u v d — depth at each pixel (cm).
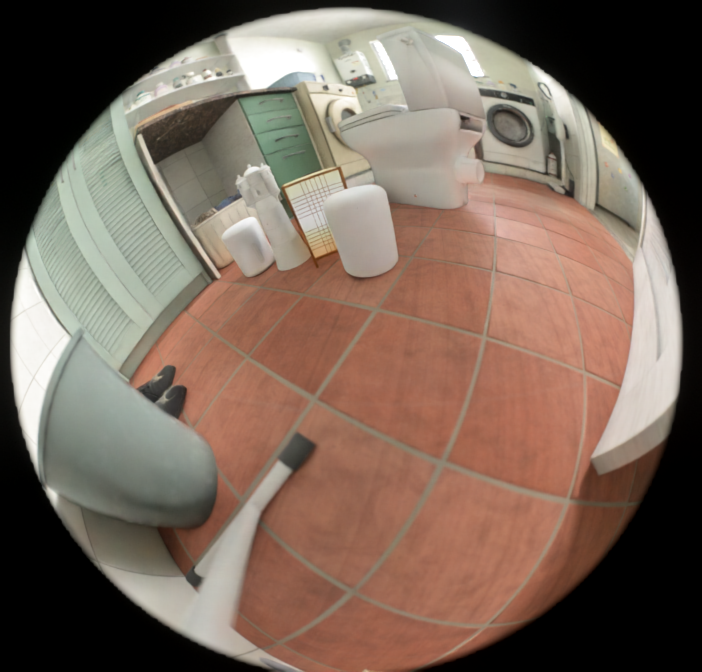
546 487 12.9
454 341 30.5
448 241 49.5
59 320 22.2
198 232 73.1
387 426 25.7
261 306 53.7
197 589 9.9
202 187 93.9
